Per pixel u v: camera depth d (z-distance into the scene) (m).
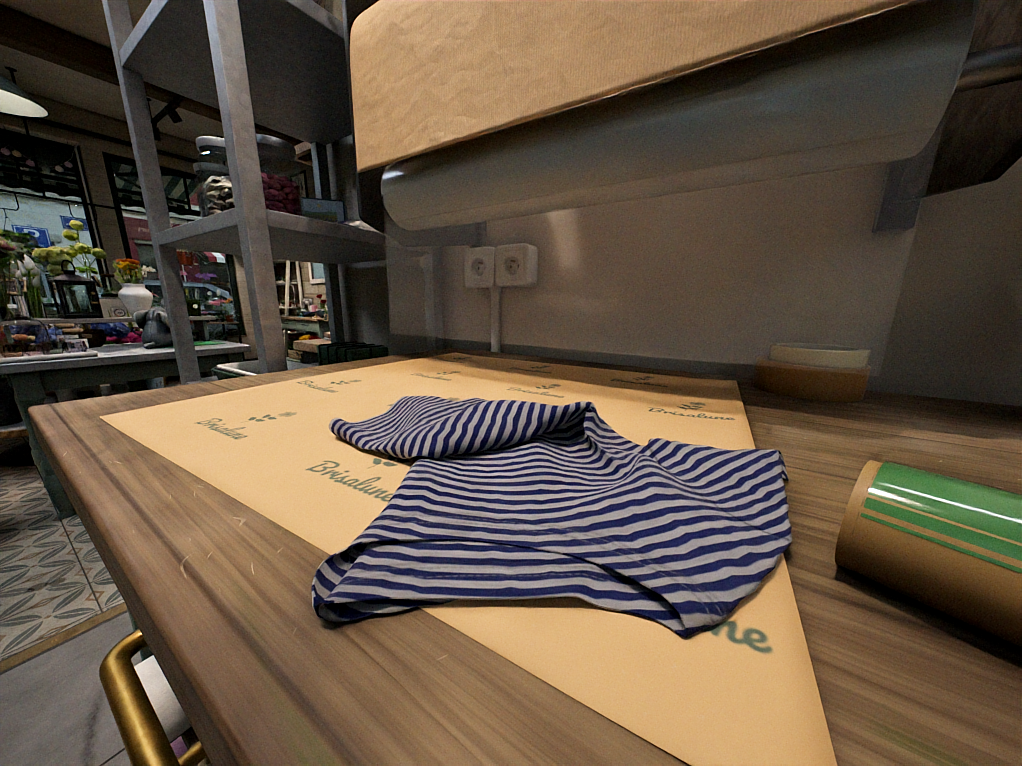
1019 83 0.240
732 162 0.299
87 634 1.067
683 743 0.085
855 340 0.482
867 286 0.466
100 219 3.953
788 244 0.501
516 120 0.352
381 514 0.165
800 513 0.181
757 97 0.268
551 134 0.359
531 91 0.339
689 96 0.291
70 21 2.571
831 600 0.127
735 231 0.532
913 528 0.116
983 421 0.333
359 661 0.104
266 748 0.083
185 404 0.348
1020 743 0.086
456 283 0.847
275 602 0.124
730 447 0.255
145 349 1.879
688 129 0.296
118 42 0.654
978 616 0.108
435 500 0.175
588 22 0.301
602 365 0.614
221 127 4.121
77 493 0.197
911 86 0.229
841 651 0.108
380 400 0.378
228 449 0.249
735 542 0.143
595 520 0.159
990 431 0.306
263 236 0.525
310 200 0.812
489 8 0.348
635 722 0.089
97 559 1.374
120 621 1.111
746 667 0.101
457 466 0.215
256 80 0.697
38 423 0.301
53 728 0.833
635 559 0.139
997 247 0.403
